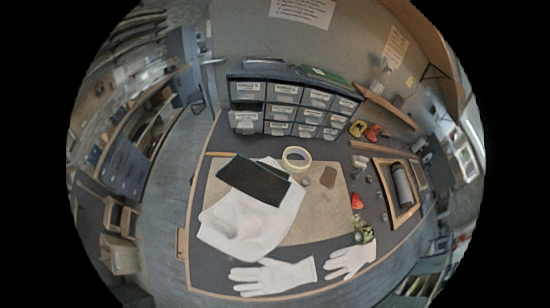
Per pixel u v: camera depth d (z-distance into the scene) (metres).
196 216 0.269
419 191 0.429
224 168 0.343
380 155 0.516
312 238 0.279
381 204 0.357
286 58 0.334
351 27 0.174
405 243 0.911
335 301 0.584
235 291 0.174
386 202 0.355
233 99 0.321
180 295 0.410
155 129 1.369
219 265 0.210
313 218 0.310
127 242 0.416
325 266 0.232
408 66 0.196
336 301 0.582
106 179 0.297
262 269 0.218
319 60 0.331
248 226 0.240
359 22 0.141
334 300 0.595
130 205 0.751
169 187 1.075
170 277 0.509
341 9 0.117
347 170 0.423
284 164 0.381
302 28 0.222
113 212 0.438
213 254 0.224
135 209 0.763
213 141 0.412
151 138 1.232
